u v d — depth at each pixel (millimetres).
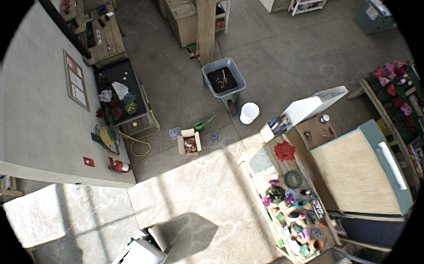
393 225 1691
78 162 1871
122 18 4611
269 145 2759
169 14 4007
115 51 3185
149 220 3174
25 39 1540
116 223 3150
